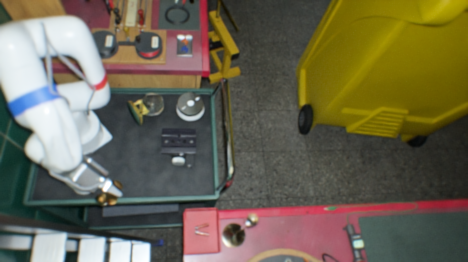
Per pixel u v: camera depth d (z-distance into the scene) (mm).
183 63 1136
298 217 990
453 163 2087
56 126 598
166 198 968
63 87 795
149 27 1171
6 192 853
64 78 1138
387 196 1921
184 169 1031
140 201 957
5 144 850
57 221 1191
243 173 1873
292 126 2057
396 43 1212
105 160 1012
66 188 958
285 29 2435
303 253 911
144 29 1164
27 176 967
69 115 623
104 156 1017
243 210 980
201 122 1115
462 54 1243
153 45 1081
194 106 1075
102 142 1031
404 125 1798
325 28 1761
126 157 1025
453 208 1070
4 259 844
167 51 1151
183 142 1026
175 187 1001
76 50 671
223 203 1779
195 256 903
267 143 1980
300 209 1002
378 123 1763
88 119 947
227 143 934
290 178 1896
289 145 1993
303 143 2012
